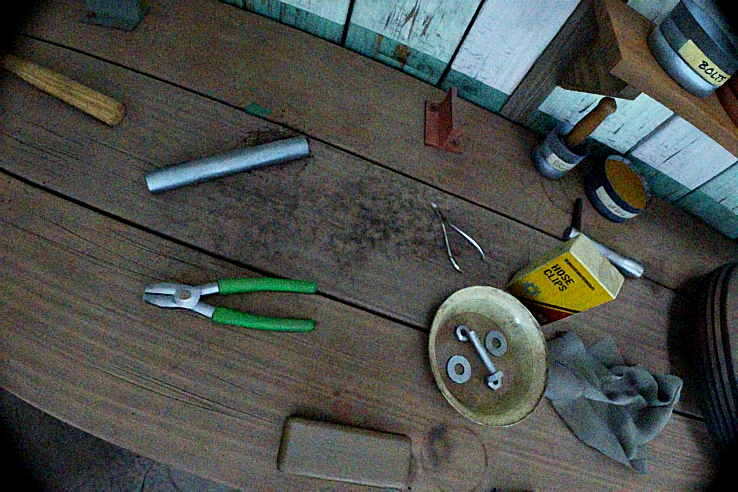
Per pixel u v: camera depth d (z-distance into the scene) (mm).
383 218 472
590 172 616
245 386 349
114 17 489
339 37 593
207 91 482
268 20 574
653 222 628
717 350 425
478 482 367
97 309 338
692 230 659
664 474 425
